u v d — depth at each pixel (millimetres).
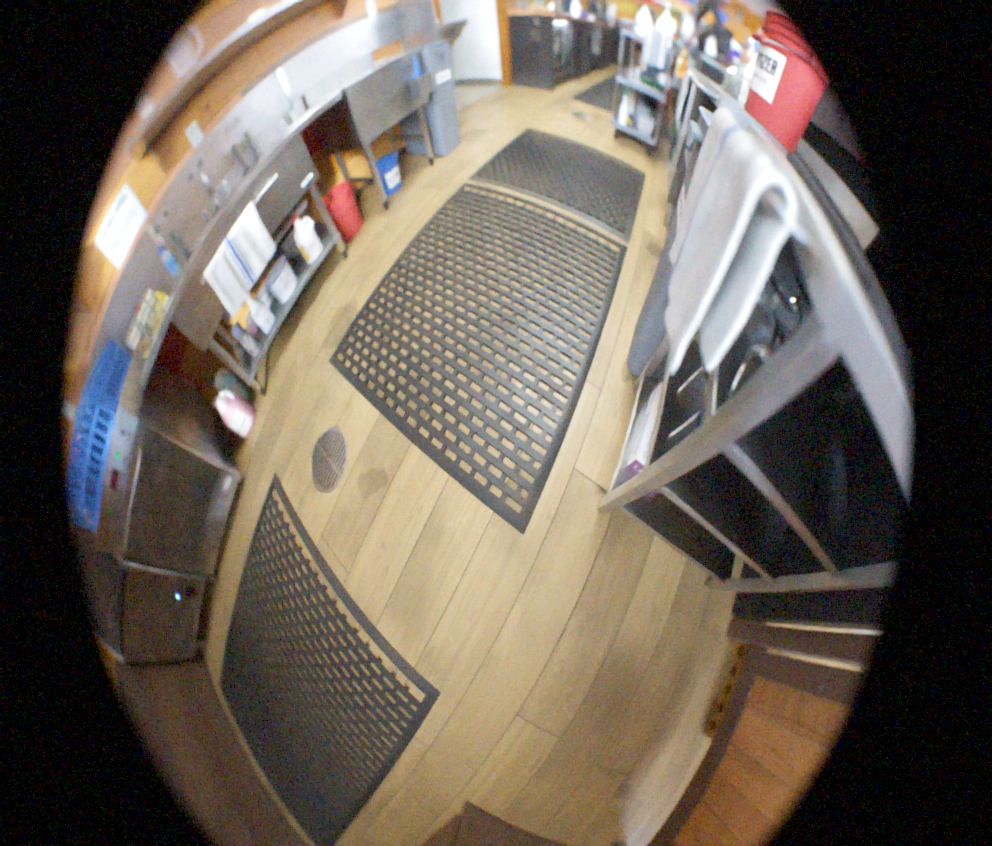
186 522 569
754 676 310
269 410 1069
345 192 1160
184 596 519
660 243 1111
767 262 105
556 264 1085
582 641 661
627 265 1069
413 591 766
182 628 469
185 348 725
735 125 112
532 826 424
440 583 768
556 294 1034
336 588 771
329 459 937
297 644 700
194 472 610
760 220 105
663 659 583
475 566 775
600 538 753
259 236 695
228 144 516
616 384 898
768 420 233
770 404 145
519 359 957
